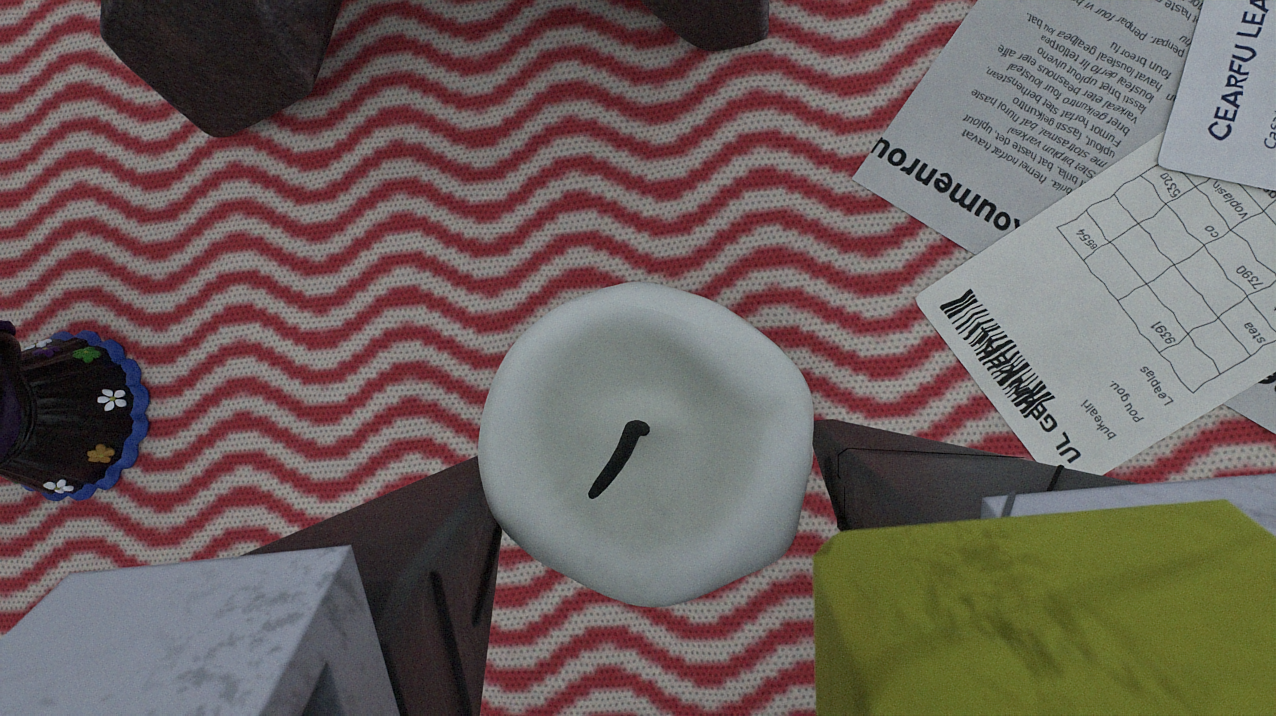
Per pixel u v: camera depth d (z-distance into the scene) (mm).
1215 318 193
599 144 223
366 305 231
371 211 233
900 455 98
